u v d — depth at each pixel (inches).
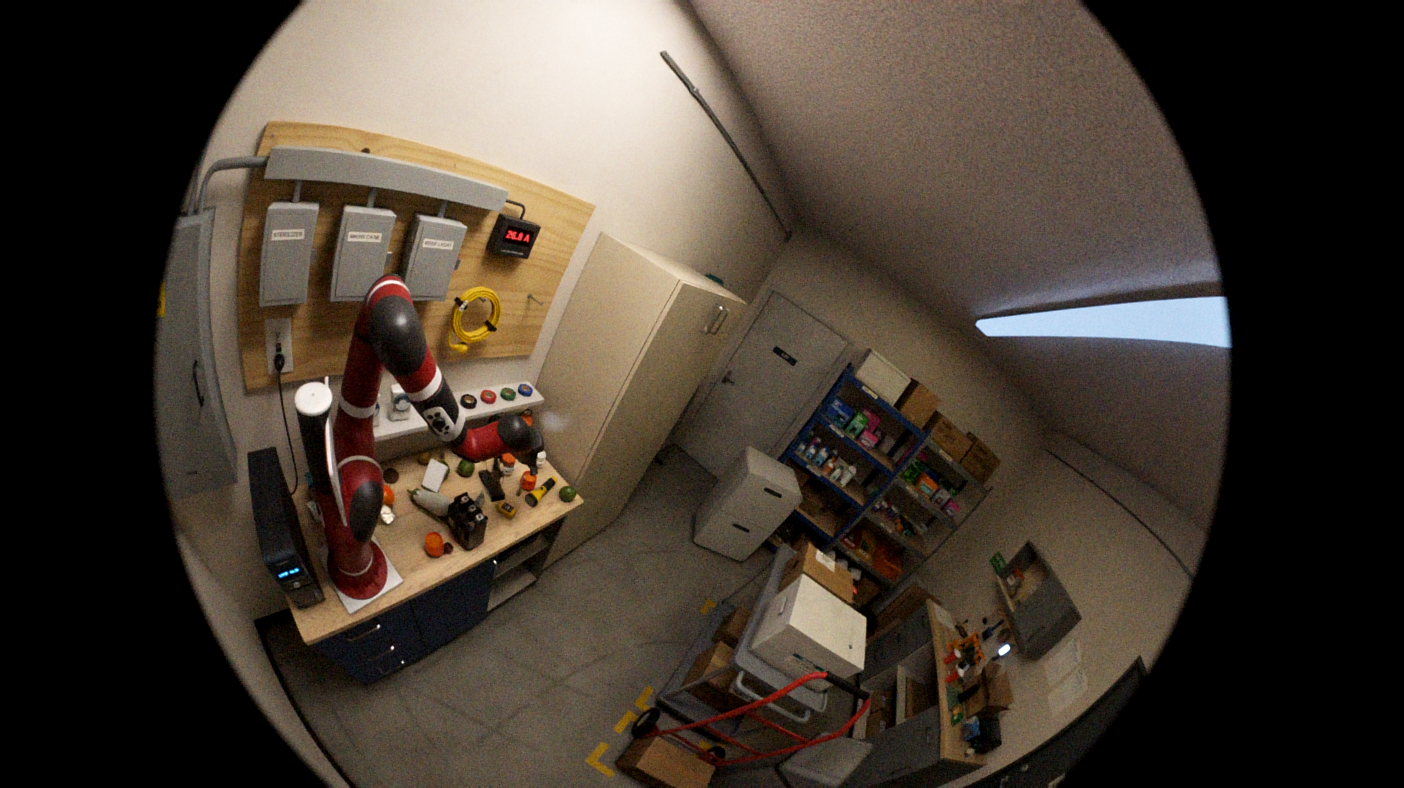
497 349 42.76
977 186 29.76
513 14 14.84
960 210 38.50
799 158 63.87
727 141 54.14
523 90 22.68
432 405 20.92
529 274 39.91
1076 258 21.13
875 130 36.06
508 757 26.31
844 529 105.57
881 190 53.37
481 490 41.64
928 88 20.70
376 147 14.48
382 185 16.14
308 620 10.46
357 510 16.84
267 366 12.95
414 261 22.73
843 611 46.84
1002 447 92.85
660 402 62.89
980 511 97.81
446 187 21.68
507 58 18.55
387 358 16.10
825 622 42.95
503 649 46.55
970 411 98.73
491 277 35.06
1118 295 16.07
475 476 42.87
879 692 63.97
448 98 17.35
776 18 23.10
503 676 41.39
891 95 26.27
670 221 58.35
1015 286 42.16
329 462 11.93
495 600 52.00
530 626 54.71
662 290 43.28
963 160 27.54
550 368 53.64
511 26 15.87
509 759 26.02
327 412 12.93
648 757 33.12
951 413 102.36
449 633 37.67
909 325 106.59
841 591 55.94
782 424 131.62
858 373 101.71
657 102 36.60
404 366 17.22
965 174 29.74
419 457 37.03
